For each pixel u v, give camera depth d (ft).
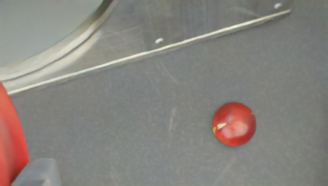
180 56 1.732
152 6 1.461
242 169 1.577
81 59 1.712
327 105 1.622
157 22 1.545
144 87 1.705
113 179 1.605
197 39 1.706
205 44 1.739
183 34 1.652
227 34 1.744
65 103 1.712
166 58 1.734
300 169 1.560
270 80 1.670
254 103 1.648
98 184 1.604
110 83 1.722
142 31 1.568
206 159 1.599
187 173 1.589
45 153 1.657
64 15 1.714
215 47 1.731
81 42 1.721
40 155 1.656
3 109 0.767
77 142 1.660
